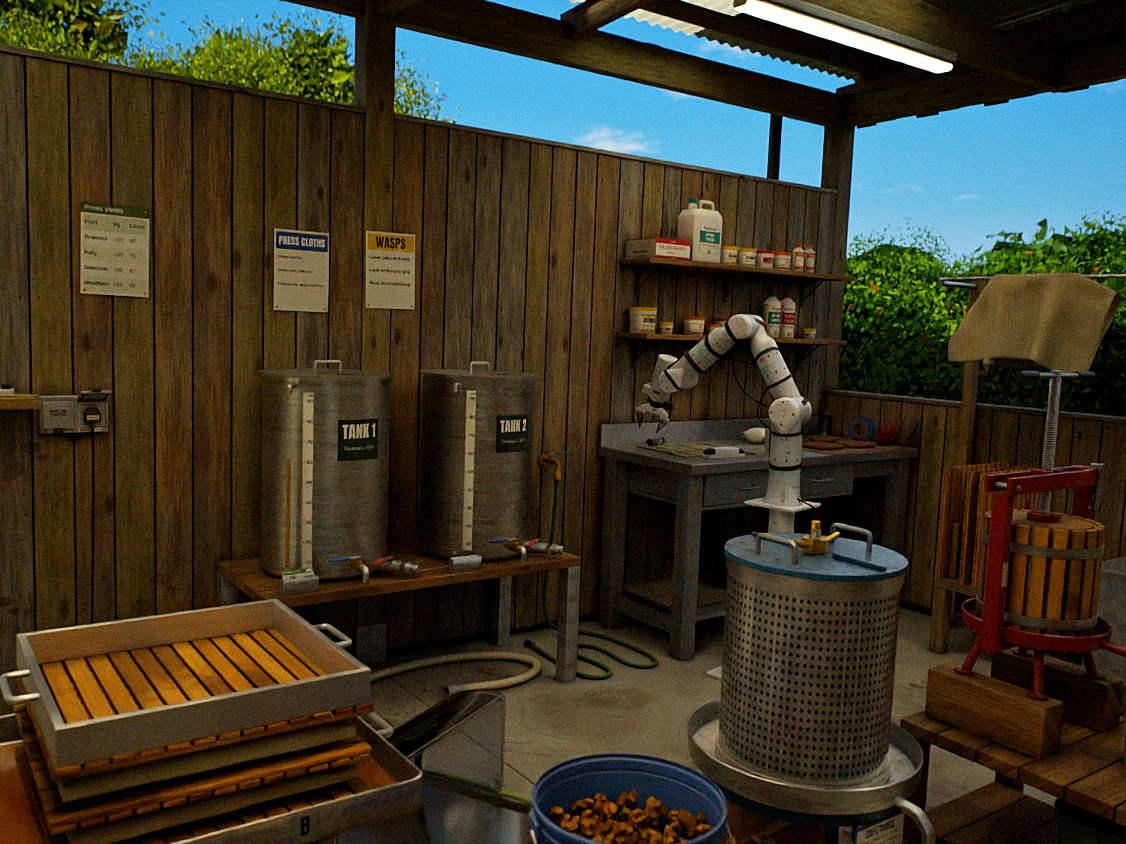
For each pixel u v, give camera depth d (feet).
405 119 12.318
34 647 5.845
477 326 13.284
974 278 13.968
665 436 15.371
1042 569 7.812
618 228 14.528
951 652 14.219
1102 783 7.256
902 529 16.111
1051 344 12.920
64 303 10.293
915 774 6.346
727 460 13.580
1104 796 7.048
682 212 14.742
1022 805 8.914
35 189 10.025
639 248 14.369
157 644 6.266
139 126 10.540
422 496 12.149
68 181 10.194
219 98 10.996
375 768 5.912
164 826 4.920
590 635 14.358
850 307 21.505
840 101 17.181
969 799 8.990
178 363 11.035
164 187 10.750
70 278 10.358
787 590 6.239
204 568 11.459
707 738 7.181
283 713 5.181
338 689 5.355
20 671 5.307
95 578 10.766
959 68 15.450
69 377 10.396
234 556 11.652
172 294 10.918
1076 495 8.567
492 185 13.188
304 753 5.400
